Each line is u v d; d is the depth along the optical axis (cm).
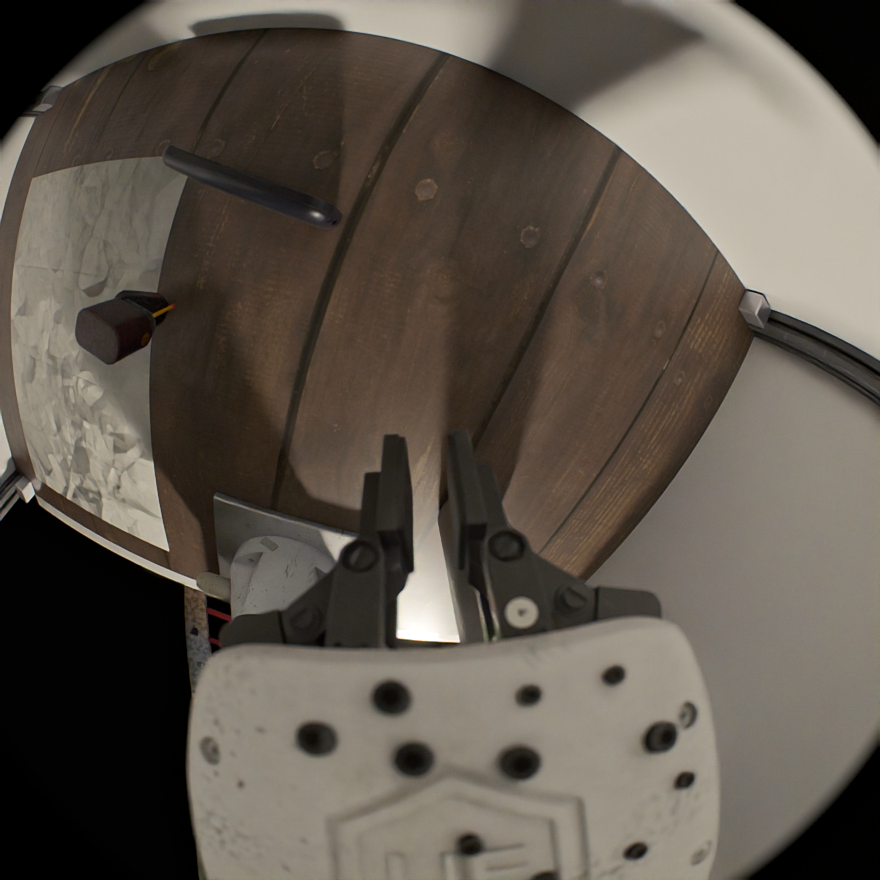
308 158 14.2
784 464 19.2
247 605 23.1
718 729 14.2
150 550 29.5
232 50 6.5
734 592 20.8
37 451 19.2
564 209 17.8
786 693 9.8
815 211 5.3
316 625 6.5
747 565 20.5
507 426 26.4
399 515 8.3
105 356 11.2
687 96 5.8
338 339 21.1
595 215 18.0
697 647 22.0
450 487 10.7
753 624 17.2
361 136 13.9
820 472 14.9
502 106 13.3
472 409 25.2
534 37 6.7
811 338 15.3
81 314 9.4
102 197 10.1
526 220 18.1
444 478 28.4
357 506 28.9
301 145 13.5
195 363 20.0
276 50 7.9
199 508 27.0
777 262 13.1
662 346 24.0
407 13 6.2
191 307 17.8
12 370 13.2
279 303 19.1
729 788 7.9
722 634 20.0
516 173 16.3
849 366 10.8
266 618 6.8
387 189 16.3
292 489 27.1
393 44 9.5
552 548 35.8
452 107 13.2
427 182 16.3
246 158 13.1
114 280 14.6
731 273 20.2
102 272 13.8
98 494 24.2
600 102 10.7
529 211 17.8
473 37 8.1
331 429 24.6
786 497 18.3
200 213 14.4
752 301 20.3
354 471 26.9
